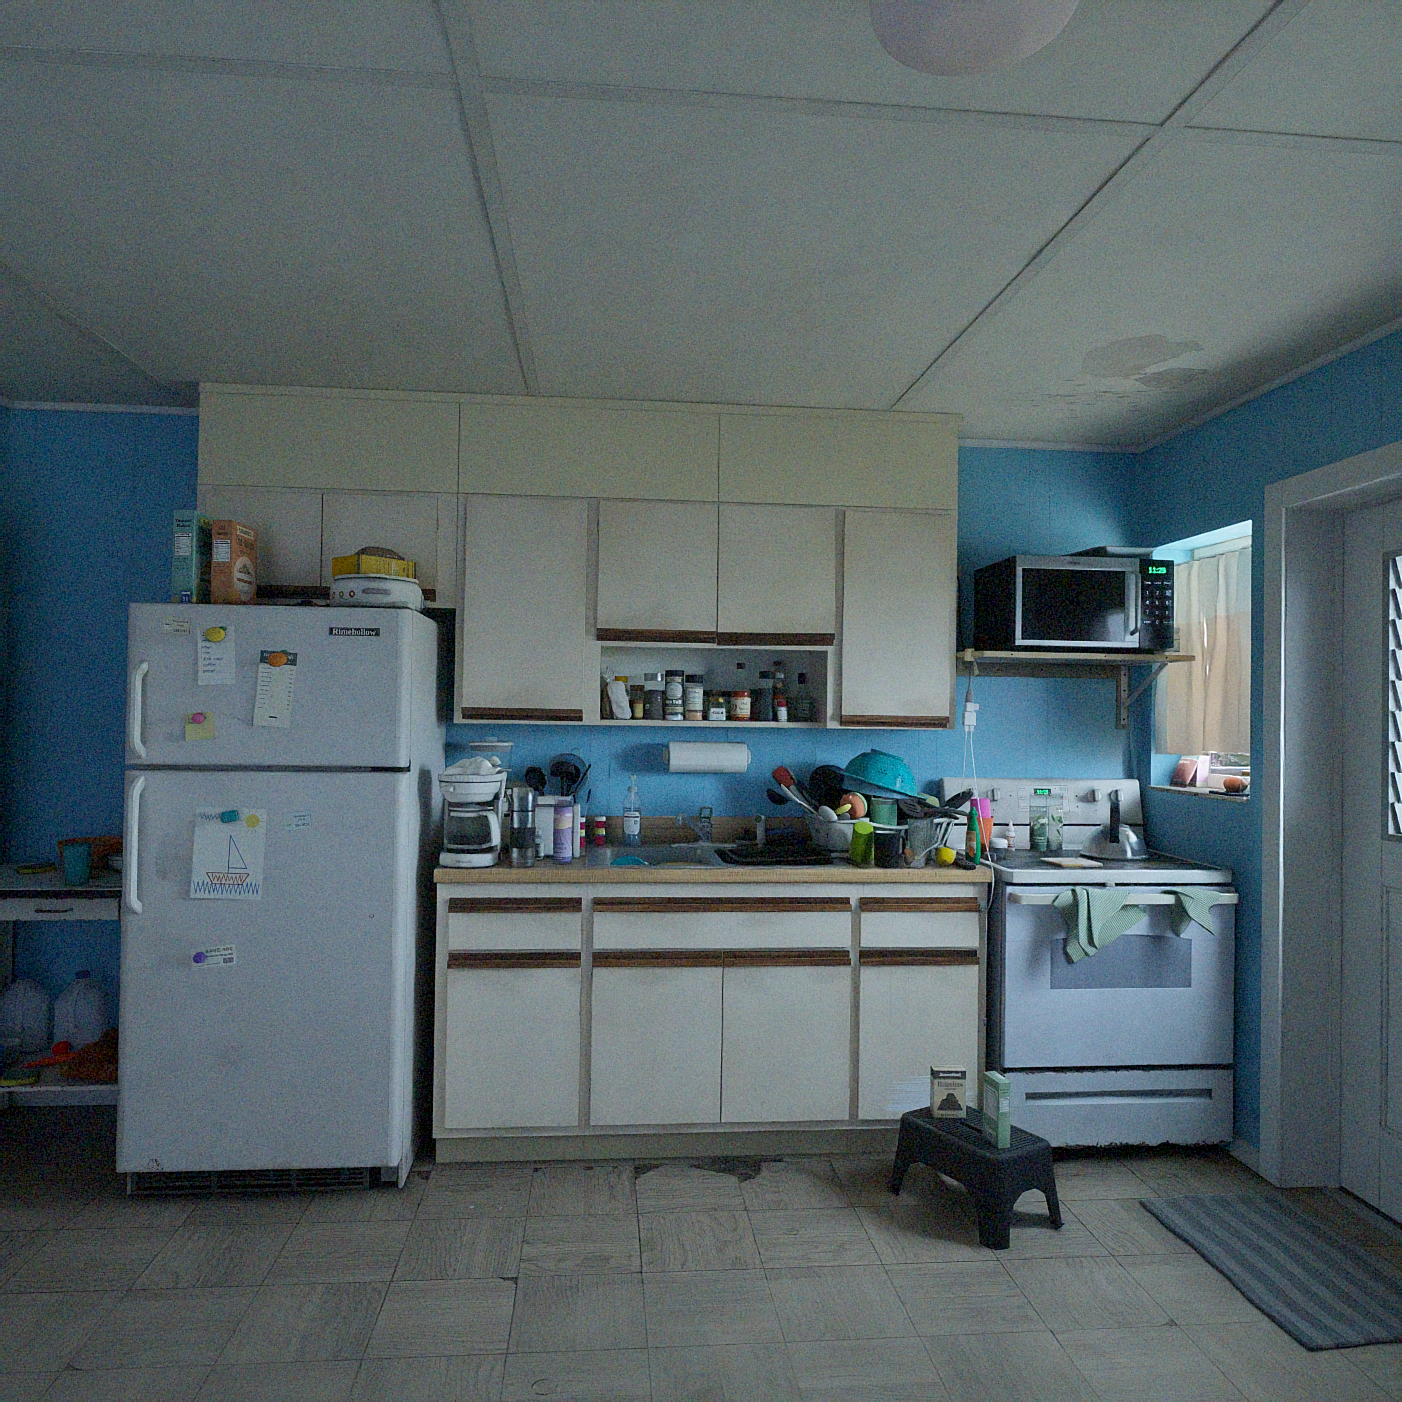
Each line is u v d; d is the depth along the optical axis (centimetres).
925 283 251.0
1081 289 253.1
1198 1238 276.5
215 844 285.9
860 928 321.6
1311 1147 309.7
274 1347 224.9
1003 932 323.4
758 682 382.2
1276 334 280.5
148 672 285.0
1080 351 296.0
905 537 355.7
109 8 155.7
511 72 170.1
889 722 355.6
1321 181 200.5
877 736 386.9
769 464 353.4
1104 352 296.5
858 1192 302.3
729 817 379.5
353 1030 288.7
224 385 336.0
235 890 286.0
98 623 361.9
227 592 299.6
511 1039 311.1
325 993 288.2
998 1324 237.6
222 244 235.4
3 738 358.2
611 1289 249.6
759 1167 318.6
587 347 299.0
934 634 356.1
